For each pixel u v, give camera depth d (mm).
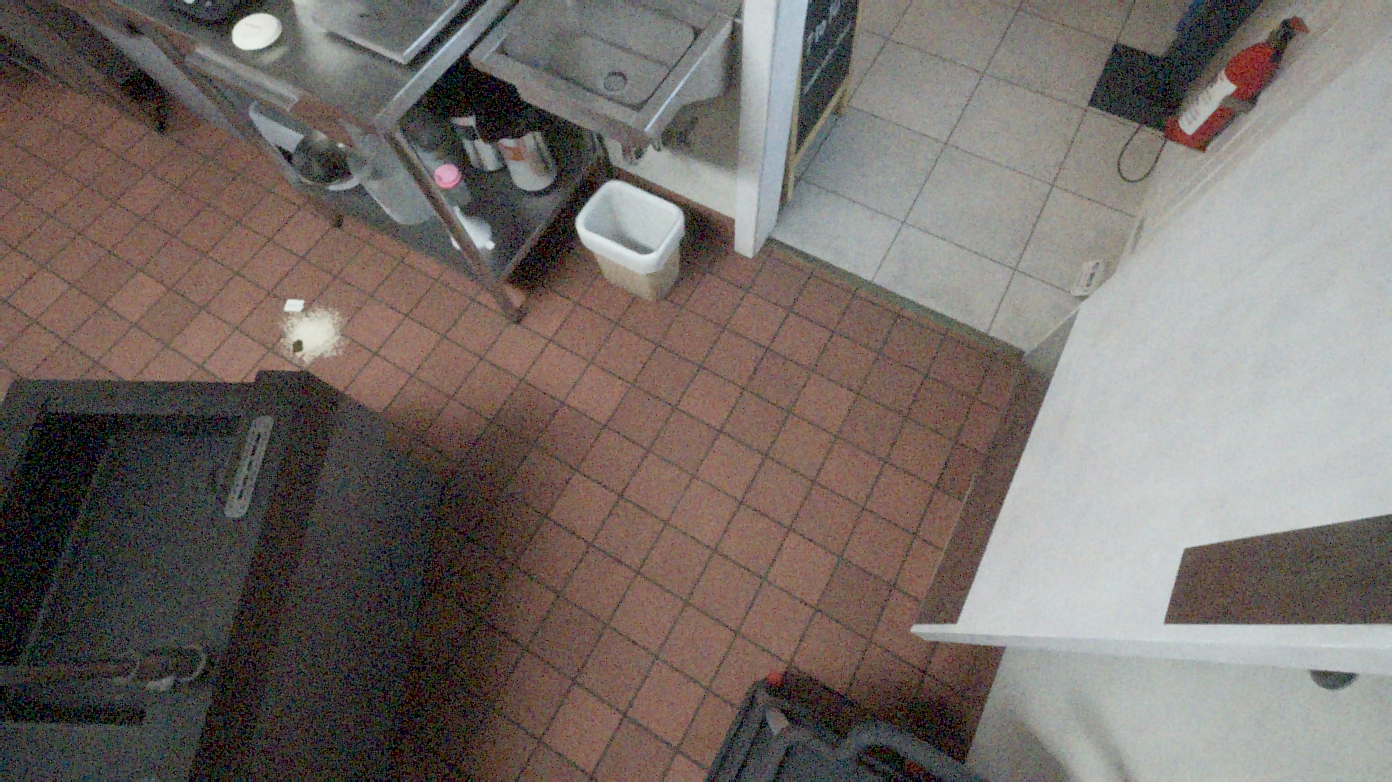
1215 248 1030
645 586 1660
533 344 1944
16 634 1029
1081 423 1201
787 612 1627
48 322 2019
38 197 2218
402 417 1862
